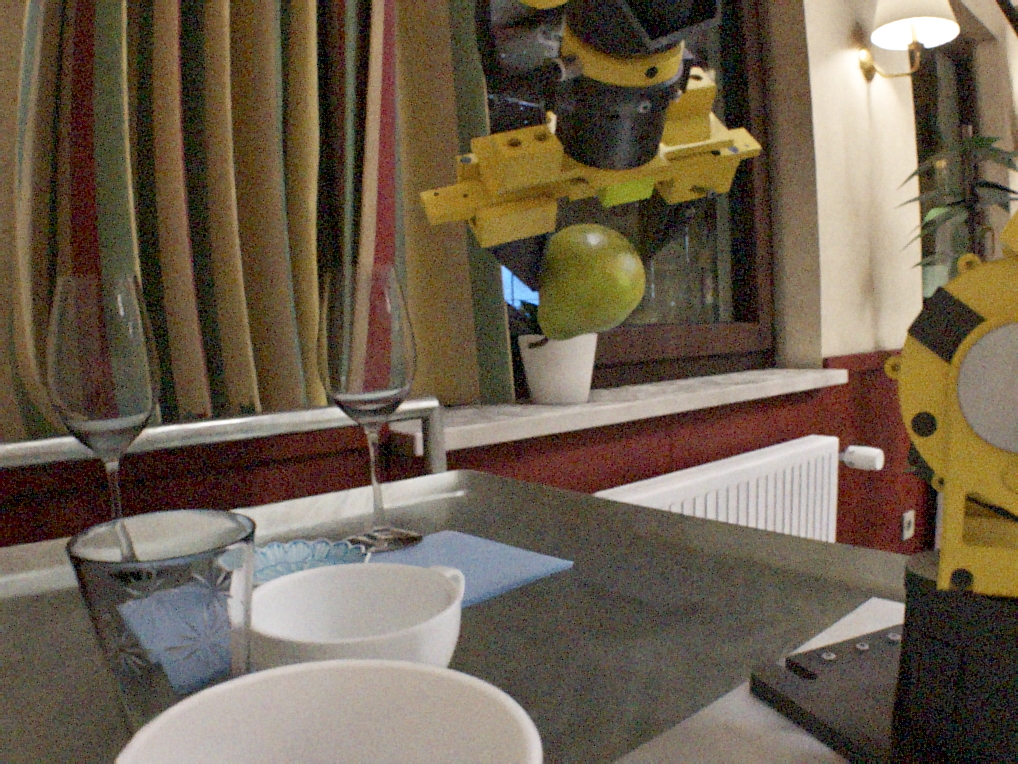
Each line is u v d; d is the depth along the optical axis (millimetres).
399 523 683
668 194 419
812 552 494
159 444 598
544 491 704
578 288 440
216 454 826
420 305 819
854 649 332
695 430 1429
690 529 575
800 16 1687
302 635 354
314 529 667
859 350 1896
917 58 1787
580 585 505
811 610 435
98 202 572
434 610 355
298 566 526
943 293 227
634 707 335
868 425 1955
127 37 618
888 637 336
